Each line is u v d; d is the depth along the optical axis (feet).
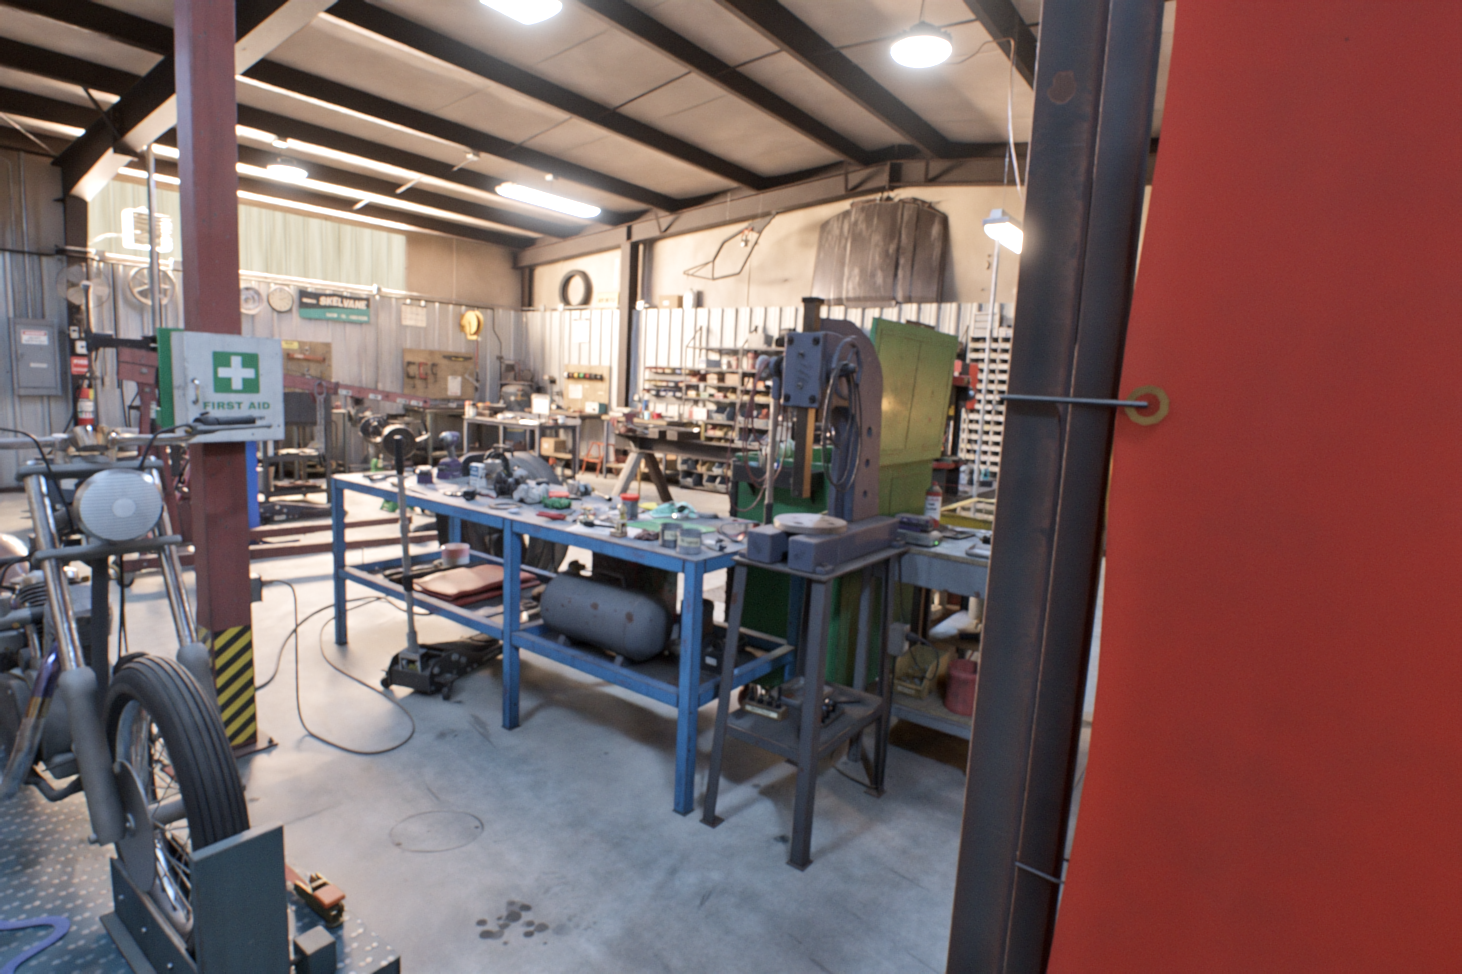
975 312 26.235
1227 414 1.039
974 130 24.340
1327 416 0.967
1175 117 1.041
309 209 31.650
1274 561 1.015
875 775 9.054
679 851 7.681
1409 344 0.911
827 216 29.920
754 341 30.621
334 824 7.795
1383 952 0.975
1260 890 1.049
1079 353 1.518
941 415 11.461
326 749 9.311
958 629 11.636
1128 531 1.123
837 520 8.126
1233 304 1.026
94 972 4.995
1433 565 0.914
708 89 22.393
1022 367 1.136
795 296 31.105
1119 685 1.147
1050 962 1.232
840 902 7.029
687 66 19.539
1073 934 1.212
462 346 37.825
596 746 9.785
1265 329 1.005
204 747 4.554
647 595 9.199
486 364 39.132
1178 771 1.107
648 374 35.449
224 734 4.705
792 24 17.965
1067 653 1.575
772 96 22.916
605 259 37.292
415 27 18.397
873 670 10.919
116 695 5.145
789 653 9.786
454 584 11.753
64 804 6.855
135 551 5.571
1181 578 1.088
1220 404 1.044
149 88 19.612
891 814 8.550
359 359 33.697
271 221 30.418
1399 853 0.957
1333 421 0.964
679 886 7.142
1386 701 0.951
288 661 11.975
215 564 8.674
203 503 8.543
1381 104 0.911
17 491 24.677
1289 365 0.990
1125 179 1.440
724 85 20.697
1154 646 1.116
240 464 8.764
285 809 8.002
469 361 38.068
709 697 8.429
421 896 6.802
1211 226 1.034
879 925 6.745
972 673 8.906
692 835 7.966
